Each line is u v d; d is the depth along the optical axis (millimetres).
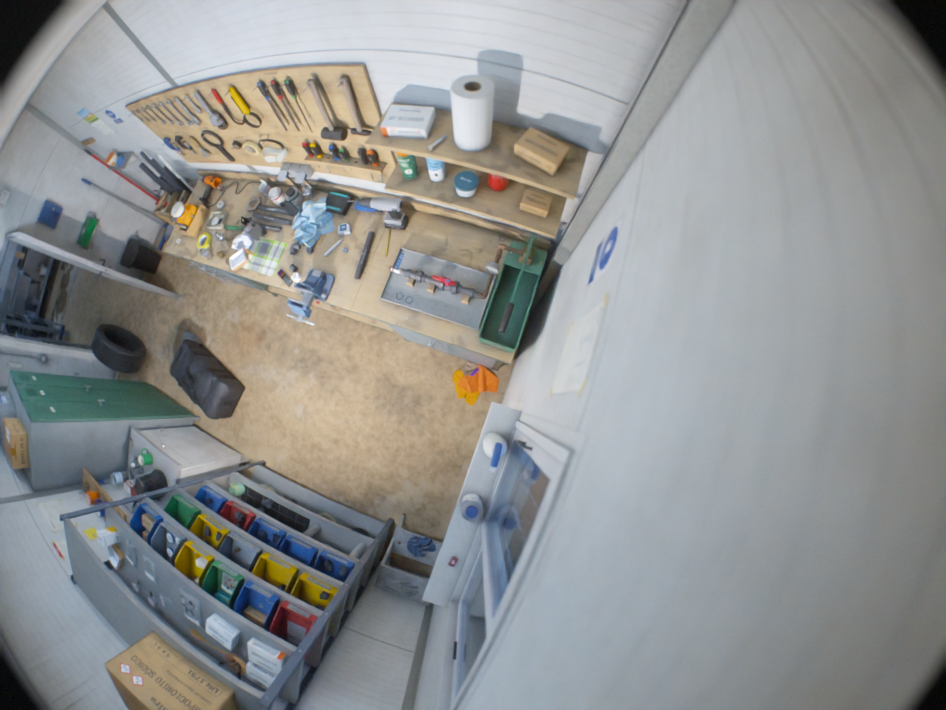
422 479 2491
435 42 651
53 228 1134
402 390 2540
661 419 343
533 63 660
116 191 1782
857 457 100
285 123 1105
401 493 2481
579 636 308
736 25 227
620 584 288
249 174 1666
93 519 1007
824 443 129
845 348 125
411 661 1425
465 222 1700
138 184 2031
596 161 972
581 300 956
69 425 1048
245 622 871
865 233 107
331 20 574
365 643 1448
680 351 345
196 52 600
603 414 526
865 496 86
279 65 761
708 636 150
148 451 1594
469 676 562
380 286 1682
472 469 1374
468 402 2535
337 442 2506
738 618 135
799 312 173
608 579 316
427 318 1671
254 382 2534
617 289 650
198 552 1097
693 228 373
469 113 751
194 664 567
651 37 450
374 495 2478
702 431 263
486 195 1202
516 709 329
